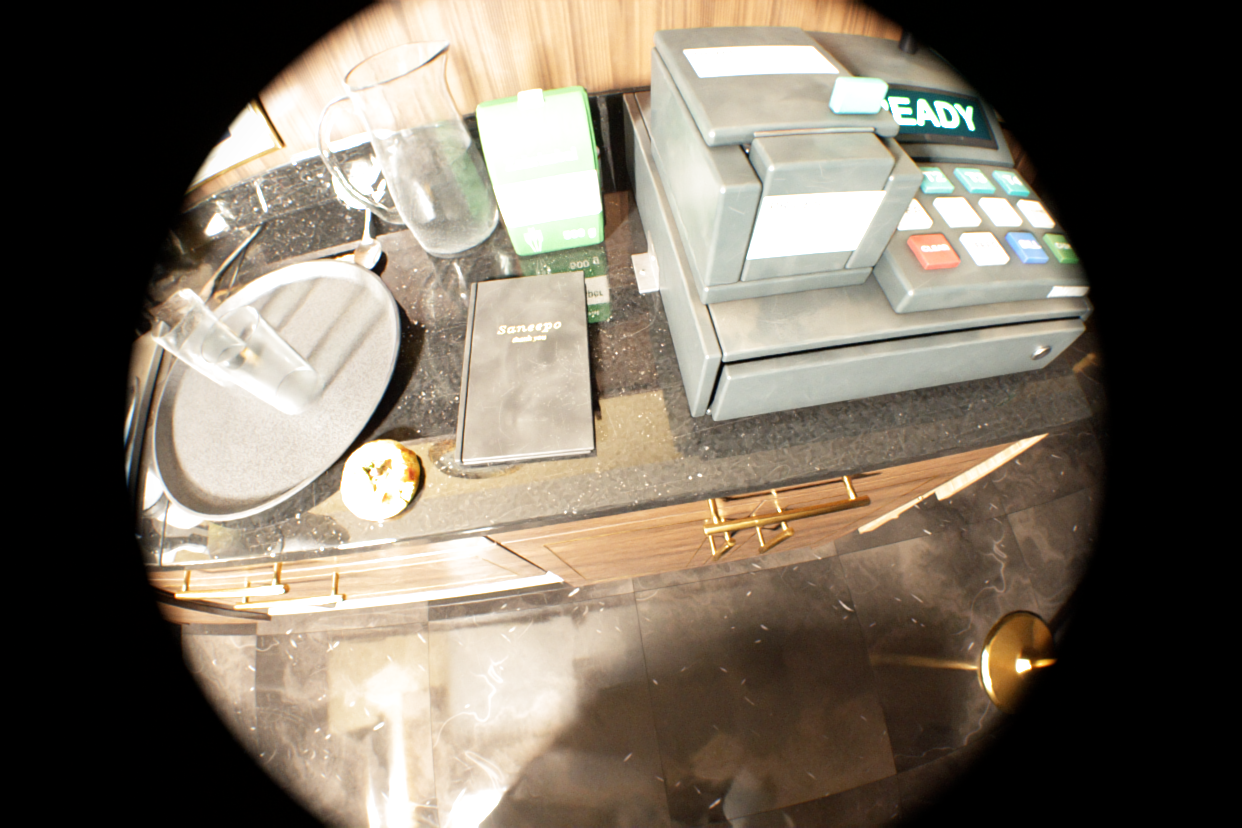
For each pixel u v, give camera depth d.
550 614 1.178
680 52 0.300
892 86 0.360
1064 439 1.295
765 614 1.146
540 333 0.453
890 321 0.324
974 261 0.313
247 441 0.427
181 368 0.472
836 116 0.253
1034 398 0.402
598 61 0.508
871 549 1.199
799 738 1.008
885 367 0.347
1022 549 1.158
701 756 1.008
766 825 0.924
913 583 1.149
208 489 0.405
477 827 0.952
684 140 0.298
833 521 0.798
